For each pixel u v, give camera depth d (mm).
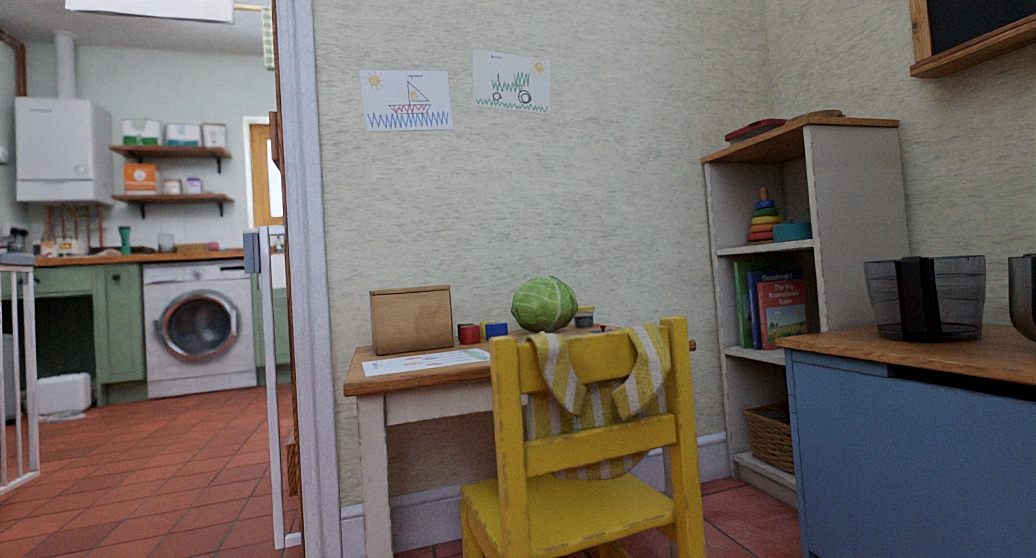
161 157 3579
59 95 3282
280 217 3983
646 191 1372
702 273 1414
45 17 3126
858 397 840
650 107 1391
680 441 654
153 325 3016
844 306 1071
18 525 1390
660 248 1376
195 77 3691
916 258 808
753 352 1275
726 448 1389
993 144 994
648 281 1359
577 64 1329
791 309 1321
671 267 1384
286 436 2080
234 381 3158
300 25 1106
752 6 1520
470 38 1243
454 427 1179
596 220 1321
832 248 1069
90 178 3225
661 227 1381
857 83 1261
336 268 1119
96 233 3450
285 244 1138
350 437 1109
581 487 772
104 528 1334
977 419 673
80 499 1547
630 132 1367
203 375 3107
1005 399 643
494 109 1252
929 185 1112
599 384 645
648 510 684
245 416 2464
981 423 669
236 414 2519
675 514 672
